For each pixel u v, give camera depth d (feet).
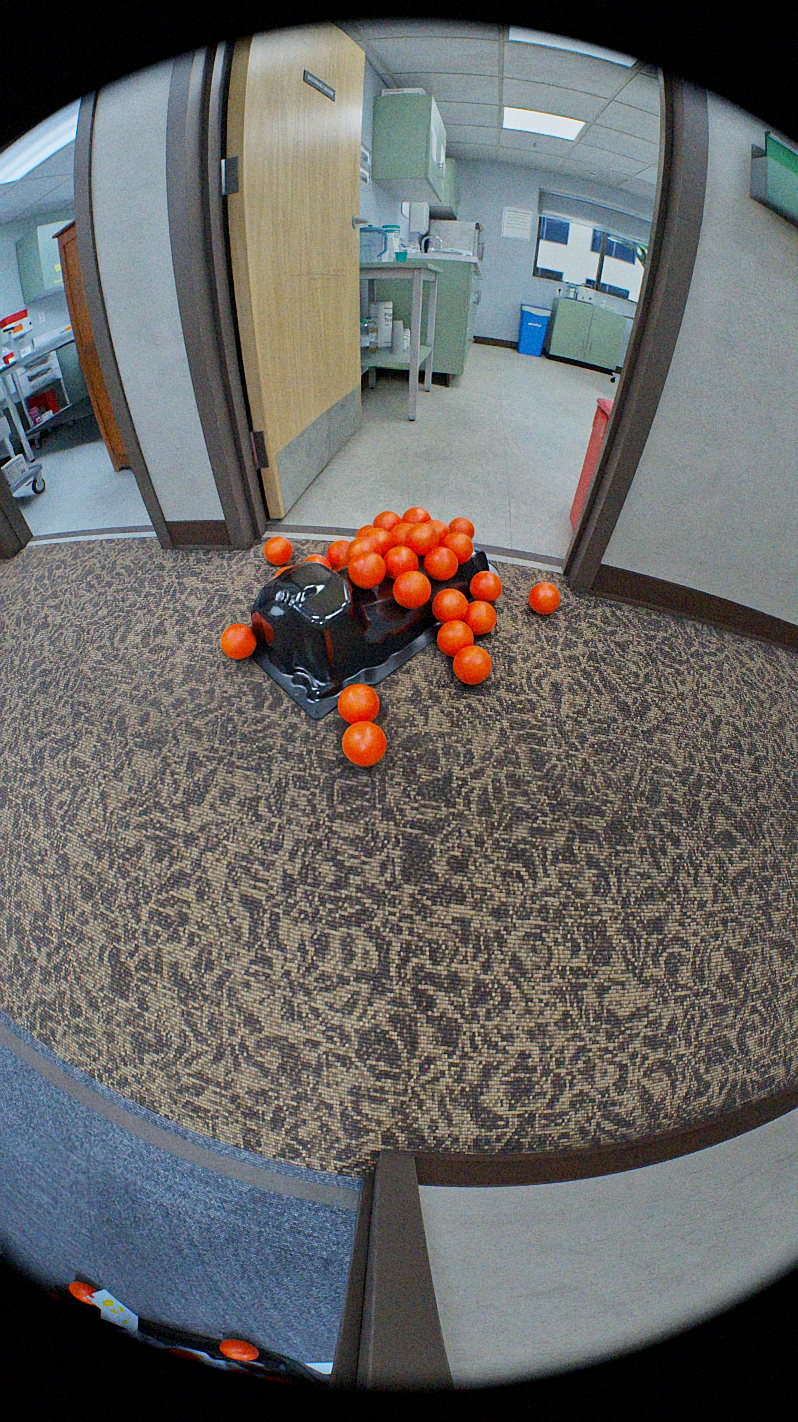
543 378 8.584
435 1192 0.912
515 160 4.627
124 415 2.440
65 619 3.163
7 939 1.617
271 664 2.866
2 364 4.931
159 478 3.031
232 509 3.246
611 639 3.113
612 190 4.907
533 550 3.722
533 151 3.741
